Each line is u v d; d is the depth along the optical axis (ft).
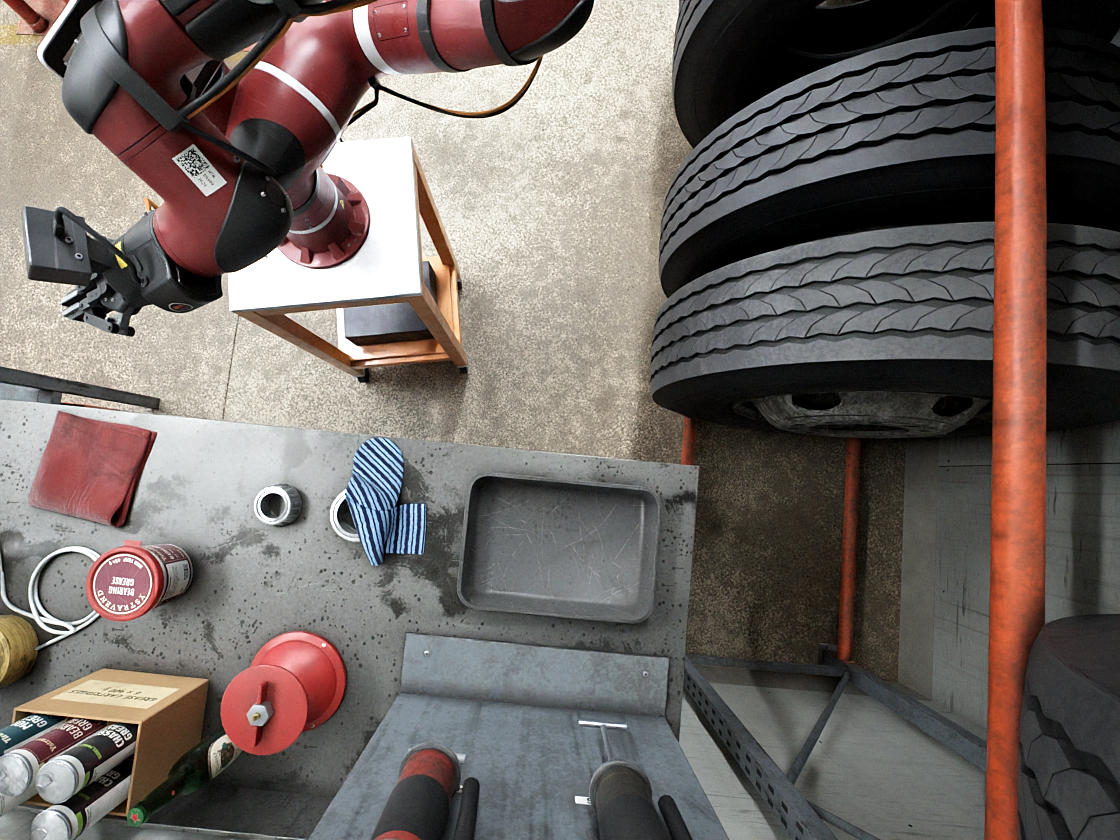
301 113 2.232
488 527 2.884
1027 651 1.590
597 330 6.029
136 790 2.311
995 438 1.733
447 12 1.867
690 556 2.892
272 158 2.276
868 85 2.822
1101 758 0.873
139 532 2.866
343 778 2.757
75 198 6.104
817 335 2.840
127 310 1.908
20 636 2.720
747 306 3.132
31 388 4.573
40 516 2.867
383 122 6.241
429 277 4.982
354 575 2.859
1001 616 1.646
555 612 2.700
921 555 5.537
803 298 2.882
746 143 3.294
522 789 2.026
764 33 3.999
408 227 3.422
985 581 4.722
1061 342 2.429
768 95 3.241
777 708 4.693
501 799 1.950
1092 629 1.339
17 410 2.921
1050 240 2.480
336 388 5.928
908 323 2.592
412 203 3.438
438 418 5.910
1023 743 1.238
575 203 6.172
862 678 4.993
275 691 2.444
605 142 6.251
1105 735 0.876
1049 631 1.403
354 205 3.396
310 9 1.371
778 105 3.193
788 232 3.404
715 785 3.372
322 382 5.933
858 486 5.515
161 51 1.300
